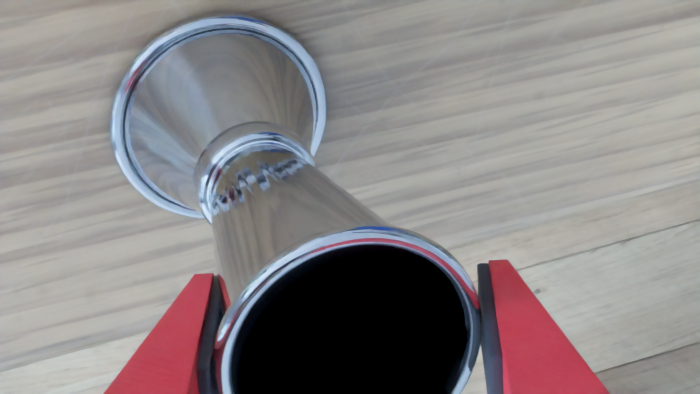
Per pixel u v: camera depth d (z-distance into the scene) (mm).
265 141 301
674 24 358
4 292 339
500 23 345
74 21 317
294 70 326
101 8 317
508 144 360
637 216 1711
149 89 320
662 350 1806
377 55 340
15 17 313
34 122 324
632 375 1810
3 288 339
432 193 359
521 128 359
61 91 323
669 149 373
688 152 375
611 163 370
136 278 347
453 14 341
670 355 1813
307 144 318
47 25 315
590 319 1756
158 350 251
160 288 350
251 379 268
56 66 320
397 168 354
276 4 328
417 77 345
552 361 240
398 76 344
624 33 355
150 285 349
